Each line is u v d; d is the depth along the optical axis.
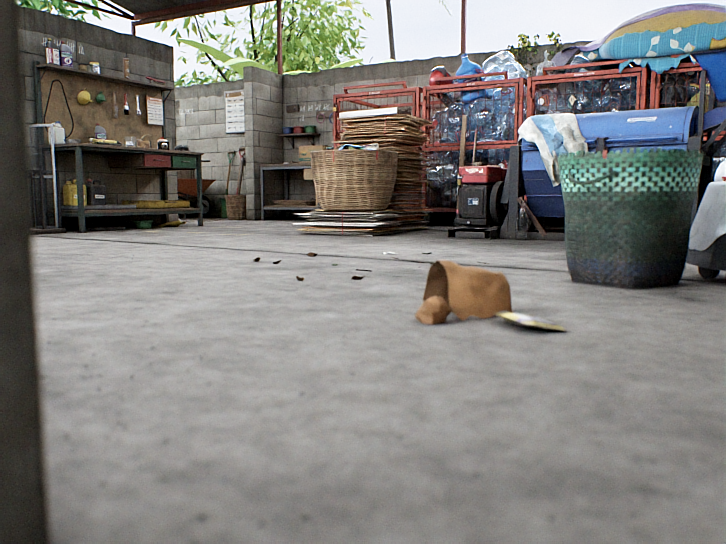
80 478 0.769
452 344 1.461
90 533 0.644
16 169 0.552
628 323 1.699
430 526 0.656
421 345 1.452
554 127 4.816
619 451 0.848
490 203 5.031
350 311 1.882
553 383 1.156
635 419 0.969
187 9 10.269
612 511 0.687
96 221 6.781
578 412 1.001
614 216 2.301
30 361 0.572
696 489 0.738
